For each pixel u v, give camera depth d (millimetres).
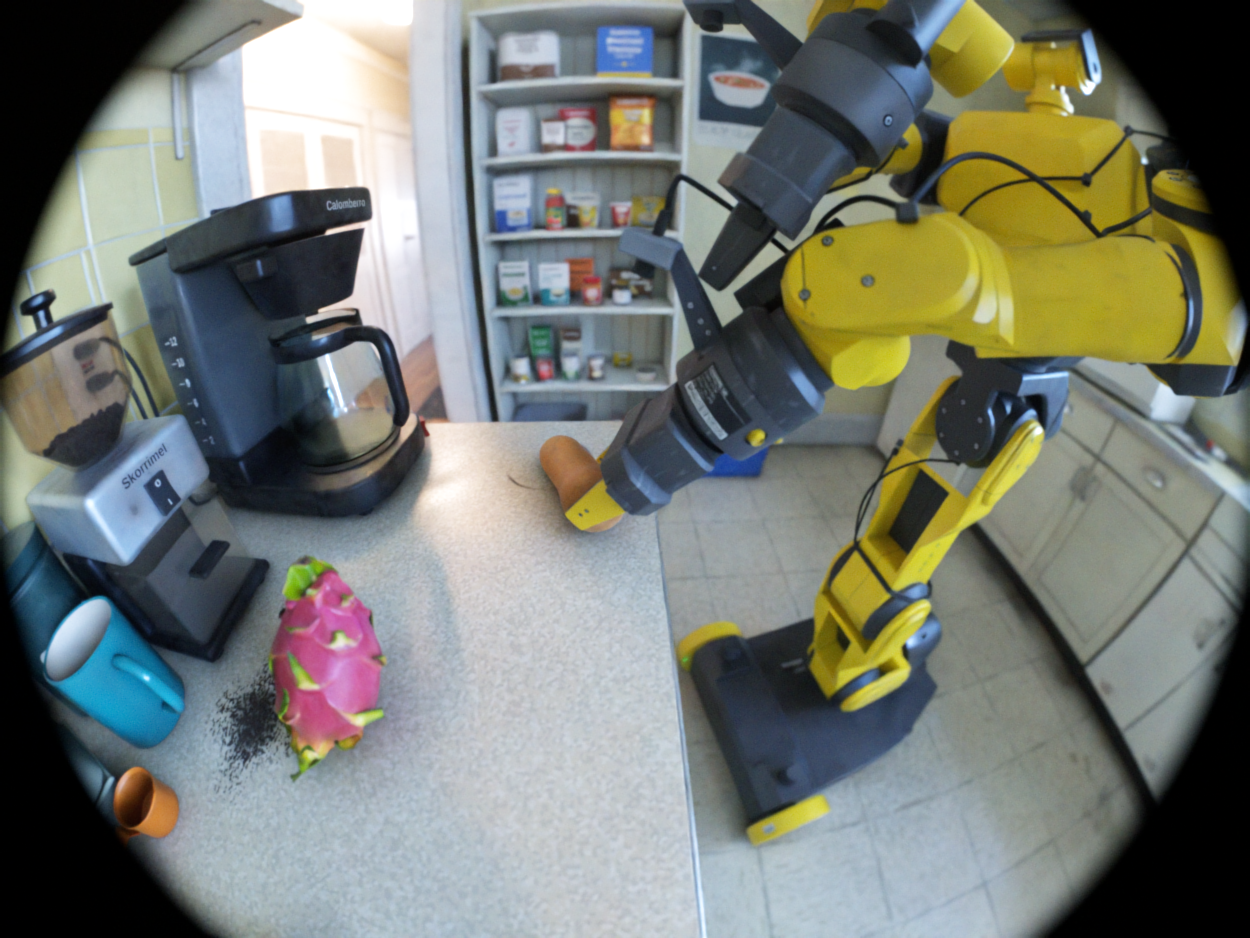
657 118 1375
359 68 1927
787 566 1526
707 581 1474
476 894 138
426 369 3204
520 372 1738
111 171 174
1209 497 461
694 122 1411
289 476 368
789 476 2025
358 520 379
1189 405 671
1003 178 294
